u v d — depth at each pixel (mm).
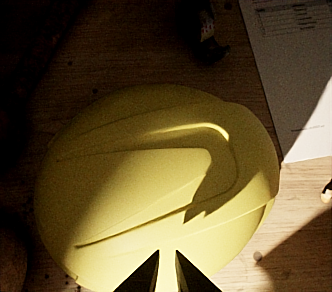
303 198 366
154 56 408
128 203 192
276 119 389
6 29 410
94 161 202
